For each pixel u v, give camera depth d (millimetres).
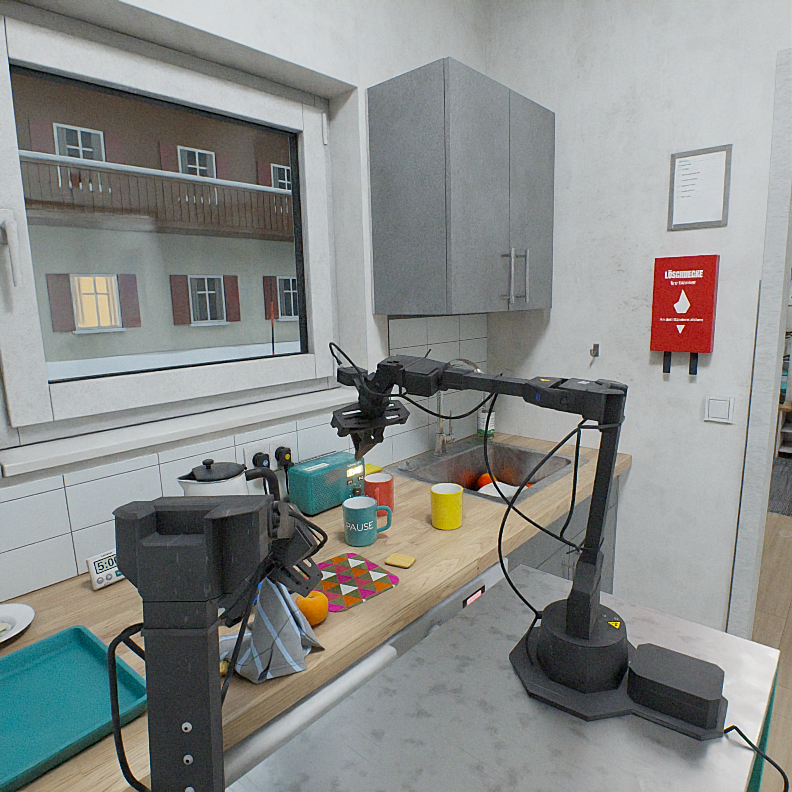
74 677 798
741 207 1538
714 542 1725
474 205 1512
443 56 1833
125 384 1258
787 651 2115
